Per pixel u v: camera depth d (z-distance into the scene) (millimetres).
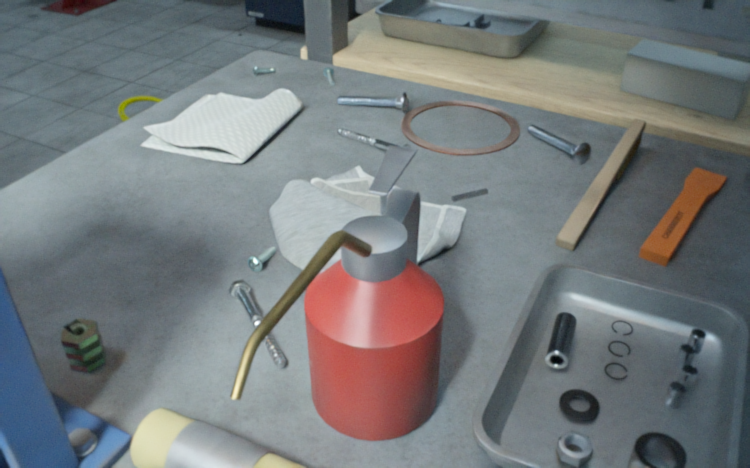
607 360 447
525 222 578
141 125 728
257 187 625
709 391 423
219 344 463
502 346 460
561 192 616
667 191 617
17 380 320
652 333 467
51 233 568
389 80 818
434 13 1017
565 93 789
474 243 554
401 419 390
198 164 659
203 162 662
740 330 434
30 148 2606
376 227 357
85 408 417
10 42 3581
